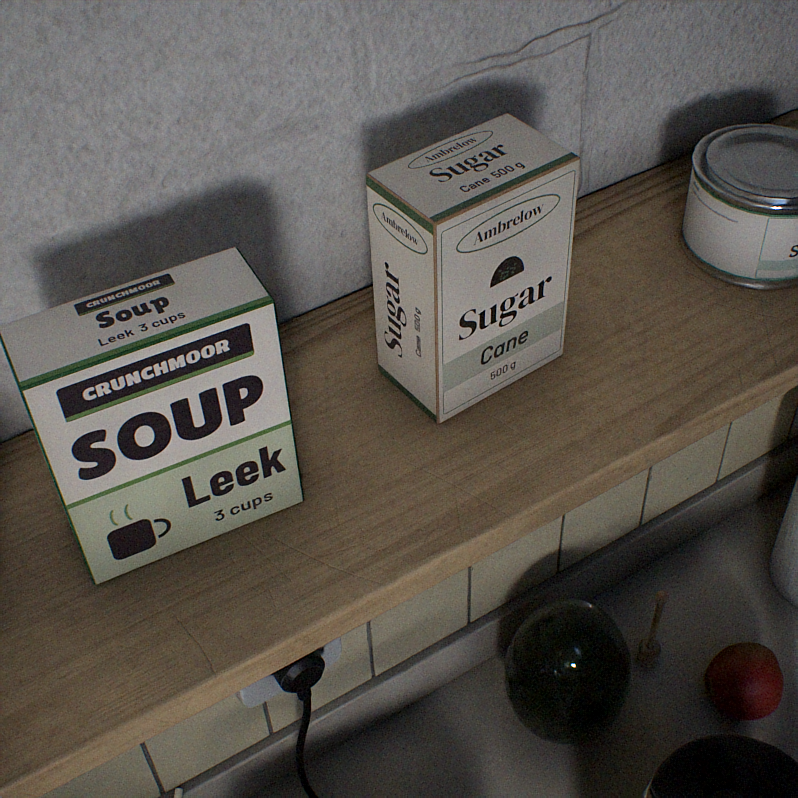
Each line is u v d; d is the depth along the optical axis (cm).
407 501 55.6
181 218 57.8
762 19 73.5
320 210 62.6
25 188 51.8
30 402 44.0
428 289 53.3
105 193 54.4
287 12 53.9
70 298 56.9
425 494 55.9
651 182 74.8
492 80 63.8
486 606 99.4
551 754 97.1
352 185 62.8
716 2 70.1
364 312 66.1
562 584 103.2
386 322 58.7
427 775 96.1
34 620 51.2
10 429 59.7
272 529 54.6
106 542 51.0
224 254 49.1
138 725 47.6
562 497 55.8
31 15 47.0
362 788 95.5
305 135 58.9
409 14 57.9
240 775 92.0
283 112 57.3
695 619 106.5
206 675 48.8
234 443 50.8
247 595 51.8
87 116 51.4
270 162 58.7
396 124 61.9
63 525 55.2
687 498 108.8
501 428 58.9
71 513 48.8
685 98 74.1
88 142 52.2
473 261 53.3
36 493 56.8
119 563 52.3
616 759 96.5
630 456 57.3
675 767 72.4
